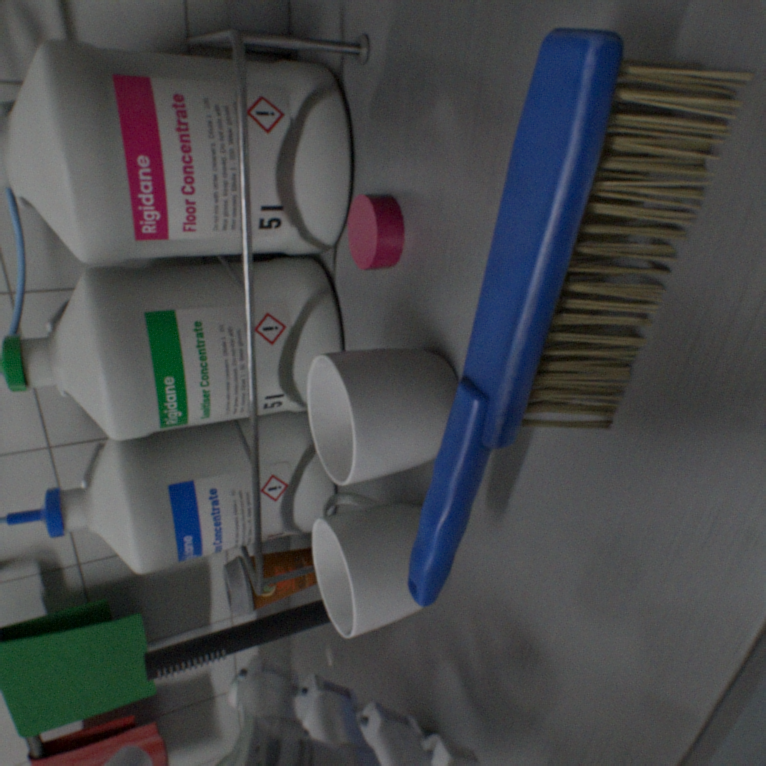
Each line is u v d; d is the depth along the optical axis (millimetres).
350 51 427
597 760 305
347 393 338
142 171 414
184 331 498
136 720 977
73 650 744
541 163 196
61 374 507
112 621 747
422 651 497
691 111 207
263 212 469
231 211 458
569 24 252
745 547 211
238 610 706
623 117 189
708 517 224
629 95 186
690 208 212
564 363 242
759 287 194
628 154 219
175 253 490
